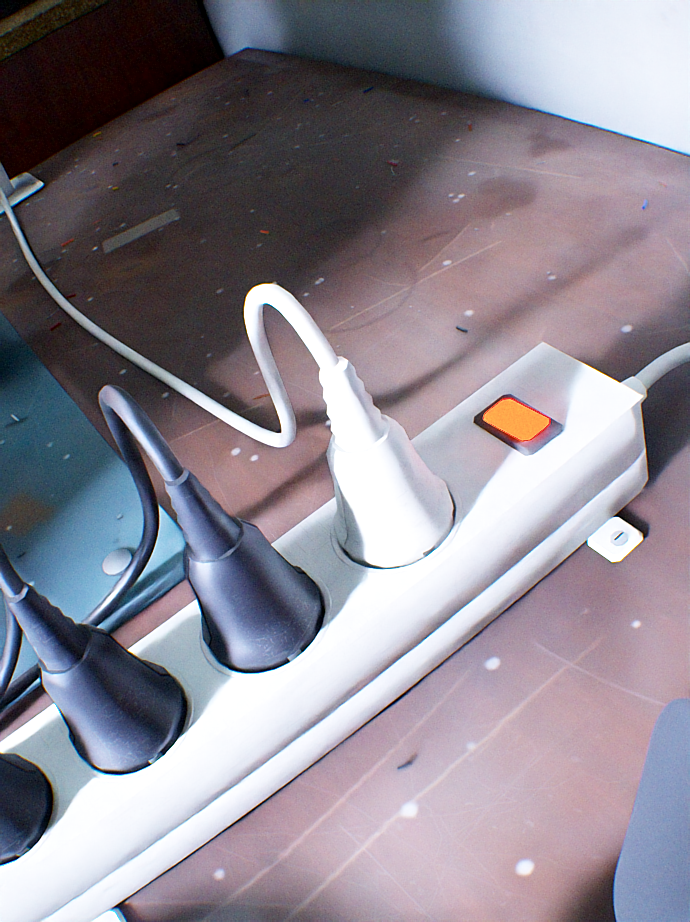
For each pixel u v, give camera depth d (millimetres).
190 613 305
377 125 628
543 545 312
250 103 735
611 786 261
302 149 634
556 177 511
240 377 461
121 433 295
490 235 487
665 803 66
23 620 238
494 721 290
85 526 414
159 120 775
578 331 411
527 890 246
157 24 866
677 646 288
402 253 498
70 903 262
